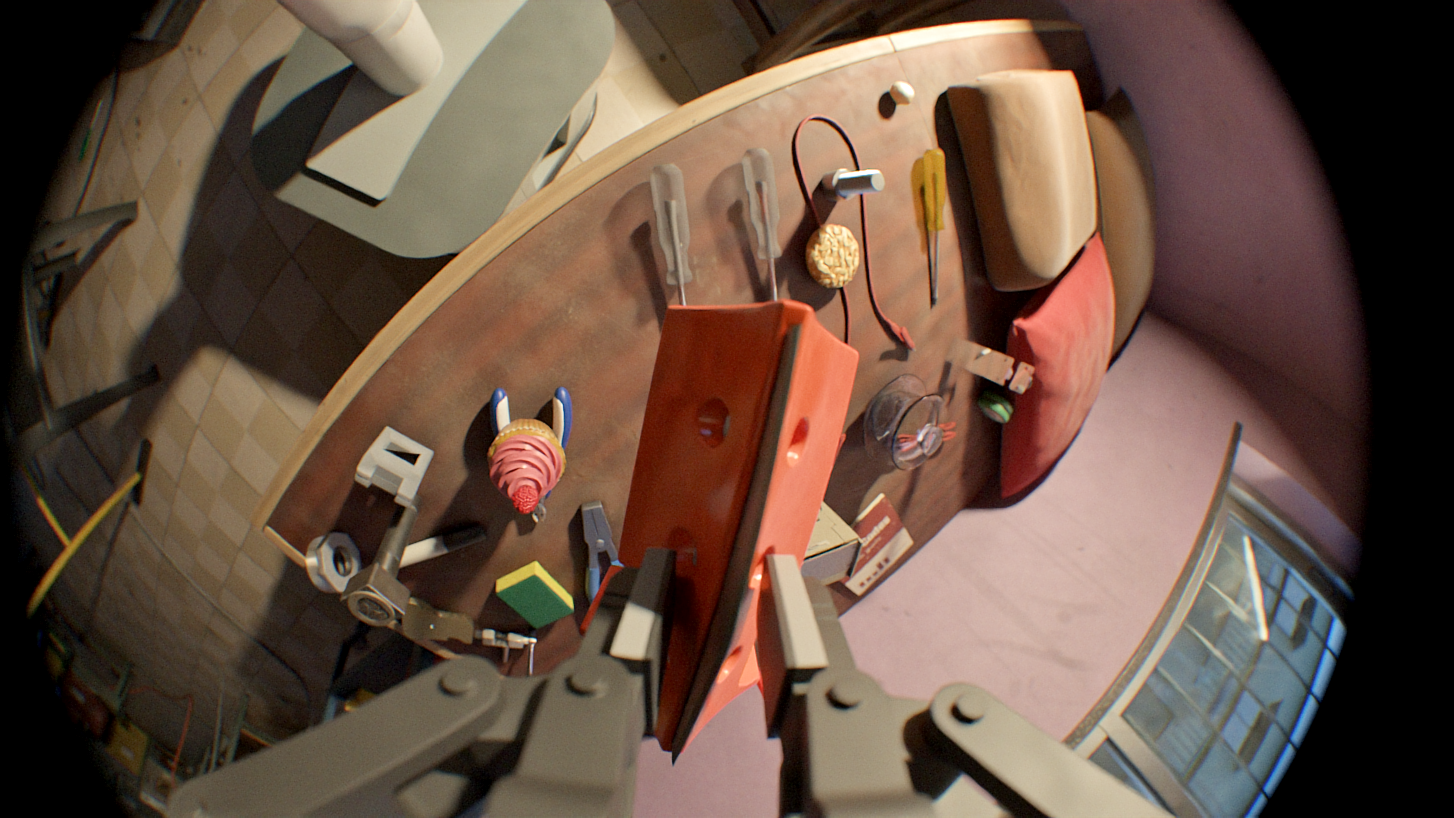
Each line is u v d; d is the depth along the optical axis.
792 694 0.052
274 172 0.258
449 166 0.367
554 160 0.569
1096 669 0.336
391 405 0.280
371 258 0.583
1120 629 0.344
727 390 0.083
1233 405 0.313
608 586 0.077
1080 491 0.551
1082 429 0.621
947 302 0.436
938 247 0.381
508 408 0.320
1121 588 0.384
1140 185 0.327
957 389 0.519
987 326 0.487
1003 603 0.531
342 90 0.253
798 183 0.313
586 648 0.059
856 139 0.306
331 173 0.297
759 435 0.073
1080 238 0.374
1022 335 0.425
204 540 0.586
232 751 0.532
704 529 0.084
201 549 0.586
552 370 0.320
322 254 0.531
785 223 0.327
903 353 0.445
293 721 0.994
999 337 0.510
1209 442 0.348
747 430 0.074
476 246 0.255
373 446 0.252
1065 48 0.290
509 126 0.370
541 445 0.286
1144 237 0.390
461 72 0.305
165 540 0.497
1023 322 0.418
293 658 0.867
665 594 0.070
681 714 0.084
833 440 0.105
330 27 0.110
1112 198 0.372
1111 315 0.420
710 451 0.086
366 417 0.275
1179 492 0.372
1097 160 0.348
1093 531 0.486
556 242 0.276
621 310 0.318
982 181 0.332
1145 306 0.622
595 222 0.279
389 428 0.284
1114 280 0.474
